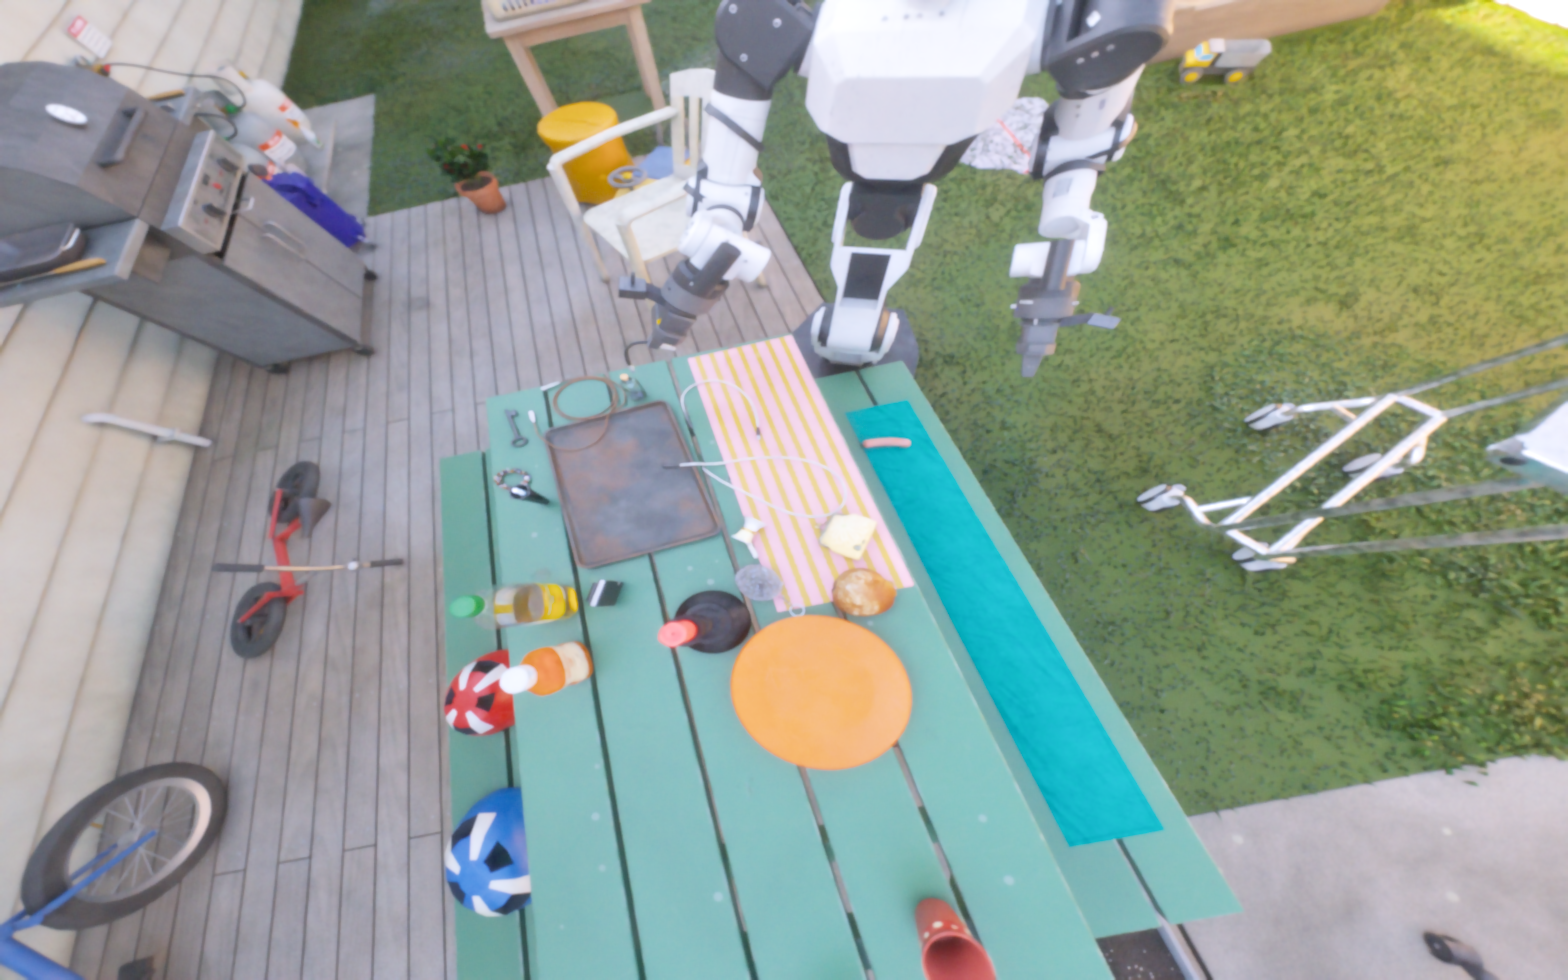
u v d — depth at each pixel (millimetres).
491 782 1013
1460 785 1139
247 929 1290
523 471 1006
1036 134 814
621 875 698
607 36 3275
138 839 1226
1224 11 2273
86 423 1748
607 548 918
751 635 820
